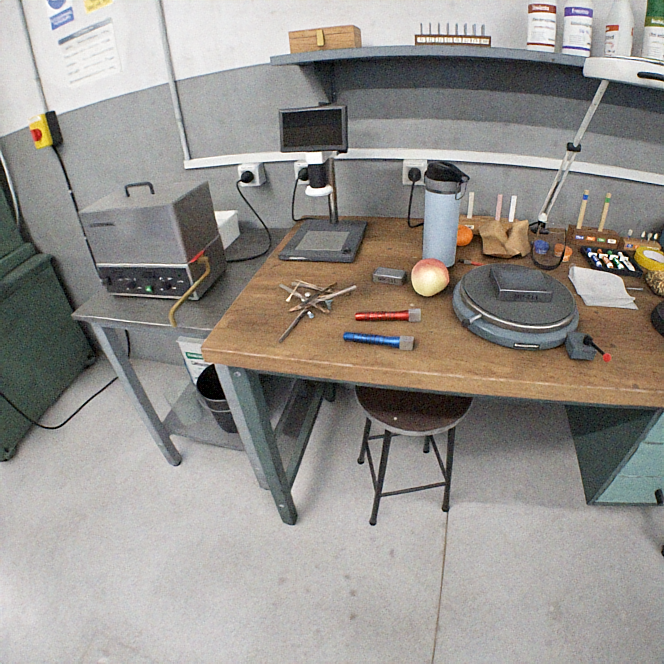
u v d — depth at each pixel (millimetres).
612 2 656
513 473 1321
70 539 1205
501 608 935
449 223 811
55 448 1579
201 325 895
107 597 1032
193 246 928
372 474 1215
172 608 1017
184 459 1520
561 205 1044
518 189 1059
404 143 1076
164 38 1001
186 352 1475
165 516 1302
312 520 1270
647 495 732
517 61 777
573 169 953
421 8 824
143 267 953
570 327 644
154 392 1863
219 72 1062
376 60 945
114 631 938
